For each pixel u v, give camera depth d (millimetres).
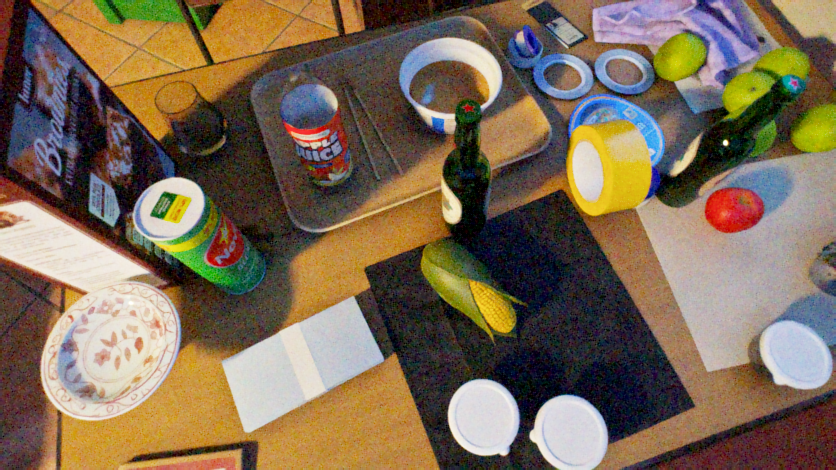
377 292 560
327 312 534
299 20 1770
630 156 509
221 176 632
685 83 696
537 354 527
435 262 517
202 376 519
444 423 497
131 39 1733
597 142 525
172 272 542
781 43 736
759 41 734
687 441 489
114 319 483
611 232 594
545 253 580
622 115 673
